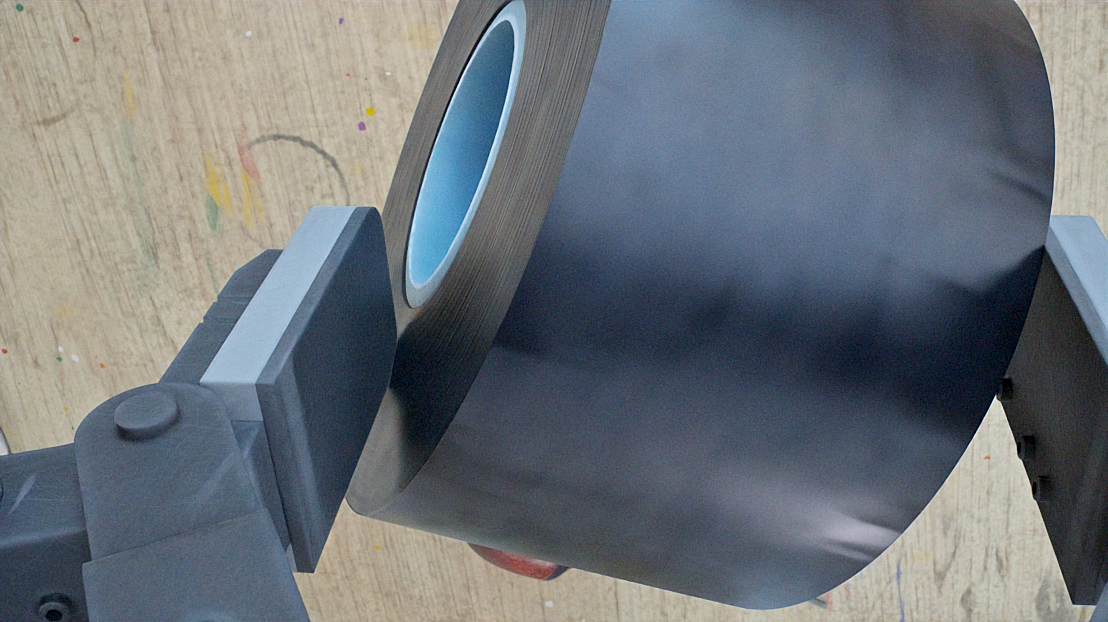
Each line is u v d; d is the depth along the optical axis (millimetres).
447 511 117
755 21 103
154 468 86
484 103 152
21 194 538
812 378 107
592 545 121
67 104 514
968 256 108
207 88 502
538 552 126
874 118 106
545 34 115
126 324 564
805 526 117
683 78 99
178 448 88
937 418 111
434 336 120
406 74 489
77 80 508
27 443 607
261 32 488
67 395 589
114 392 584
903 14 112
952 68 112
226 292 118
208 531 72
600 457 108
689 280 101
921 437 112
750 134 101
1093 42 447
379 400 130
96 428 90
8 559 87
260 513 74
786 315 104
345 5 478
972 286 109
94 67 504
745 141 100
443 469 109
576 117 96
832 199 103
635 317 101
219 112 507
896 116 107
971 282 109
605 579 600
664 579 130
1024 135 113
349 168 512
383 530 603
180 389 94
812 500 114
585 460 108
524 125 112
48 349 577
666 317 101
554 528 118
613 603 606
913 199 106
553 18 114
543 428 105
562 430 106
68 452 96
